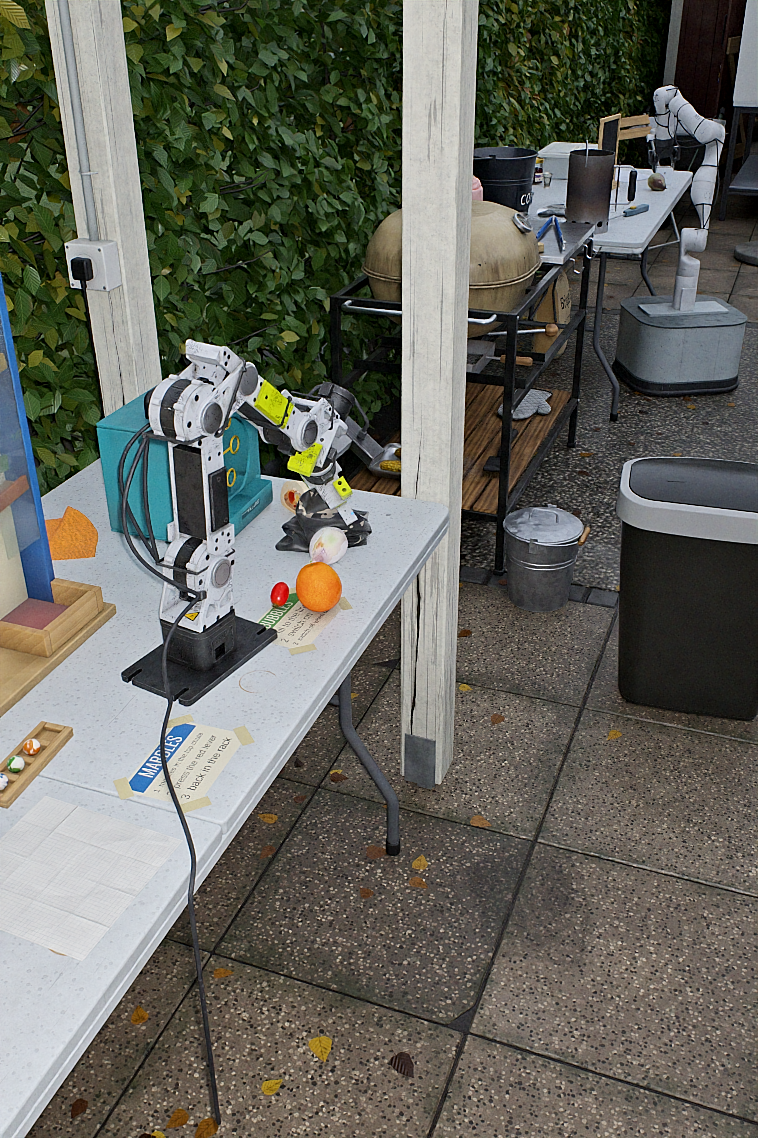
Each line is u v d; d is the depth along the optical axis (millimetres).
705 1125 1745
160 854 1247
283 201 3162
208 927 2106
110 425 1821
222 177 2950
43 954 1125
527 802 2410
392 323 4165
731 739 2606
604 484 3846
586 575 3286
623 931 2091
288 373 3251
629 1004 1946
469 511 3221
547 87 5810
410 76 1713
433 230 1815
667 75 8965
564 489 3812
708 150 4473
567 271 6417
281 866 2246
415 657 2249
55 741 1406
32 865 1233
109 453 1848
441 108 1719
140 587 1775
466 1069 1835
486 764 2524
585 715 2683
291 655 1601
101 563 1846
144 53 2354
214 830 1282
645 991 1970
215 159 2678
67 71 1896
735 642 2528
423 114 1733
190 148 2521
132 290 2105
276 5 2838
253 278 3081
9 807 1319
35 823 1293
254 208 3151
